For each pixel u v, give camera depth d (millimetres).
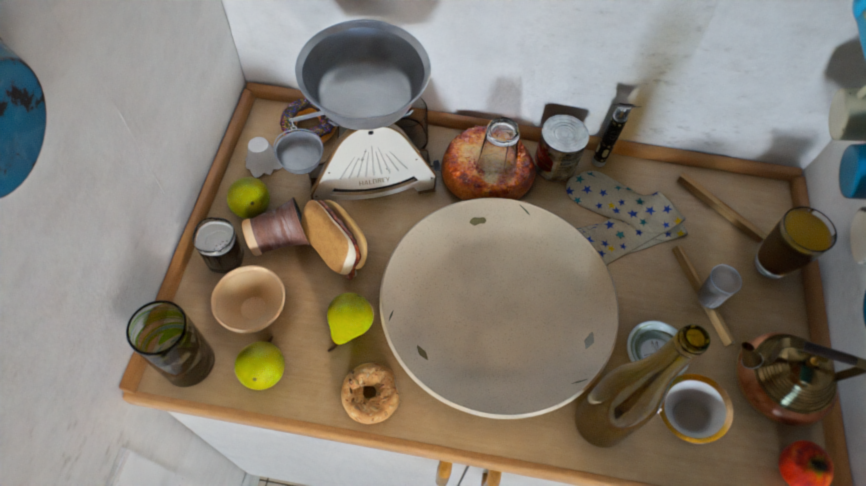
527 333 975
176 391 921
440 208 1095
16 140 554
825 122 1043
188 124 988
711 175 1153
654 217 1093
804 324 1015
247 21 1064
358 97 912
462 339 966
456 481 1166
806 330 1010
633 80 1034
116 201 822
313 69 899
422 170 1055
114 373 888
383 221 1077
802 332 1008
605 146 1100
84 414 829
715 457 906
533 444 905
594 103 1093
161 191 938
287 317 984
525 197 1113
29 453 728
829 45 915
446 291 1004
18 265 659
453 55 1053
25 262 669
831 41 908
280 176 1114
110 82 766
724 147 1135
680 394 887
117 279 856
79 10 688
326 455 1157
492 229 1053
